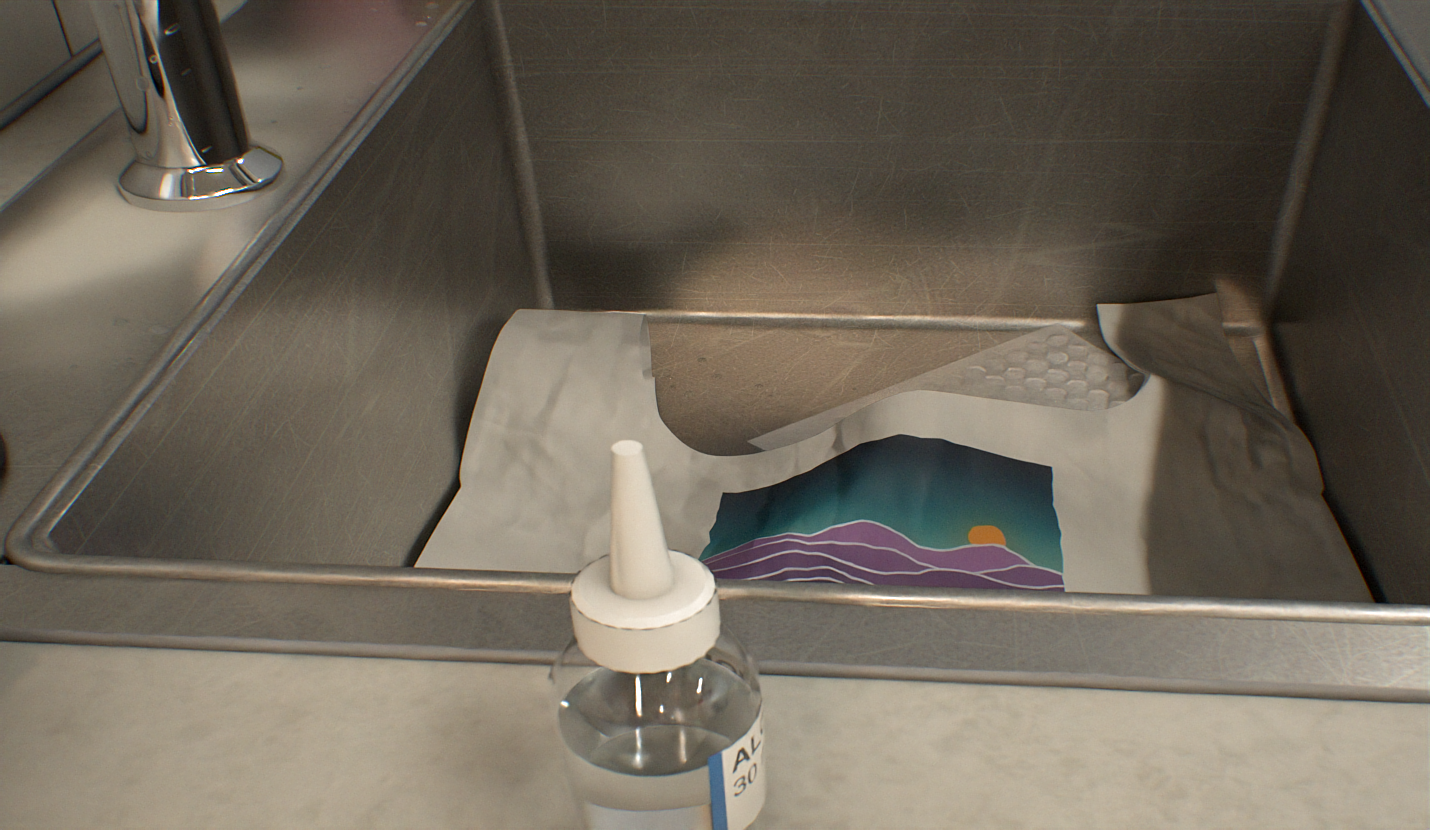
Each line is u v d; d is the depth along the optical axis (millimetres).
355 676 310
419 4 653
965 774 283
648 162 702
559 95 687
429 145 600
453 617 321
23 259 465
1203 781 280
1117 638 309
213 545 427
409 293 576
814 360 711
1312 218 659
